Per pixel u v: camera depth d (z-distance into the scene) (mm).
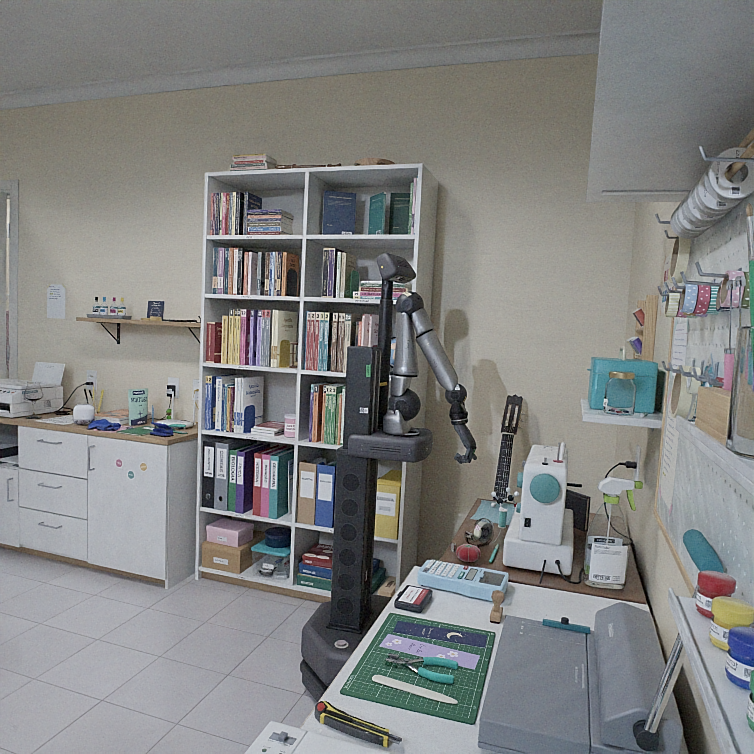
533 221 2757
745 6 520
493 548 1654
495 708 853
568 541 1497
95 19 2672
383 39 2756
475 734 871
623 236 2641
